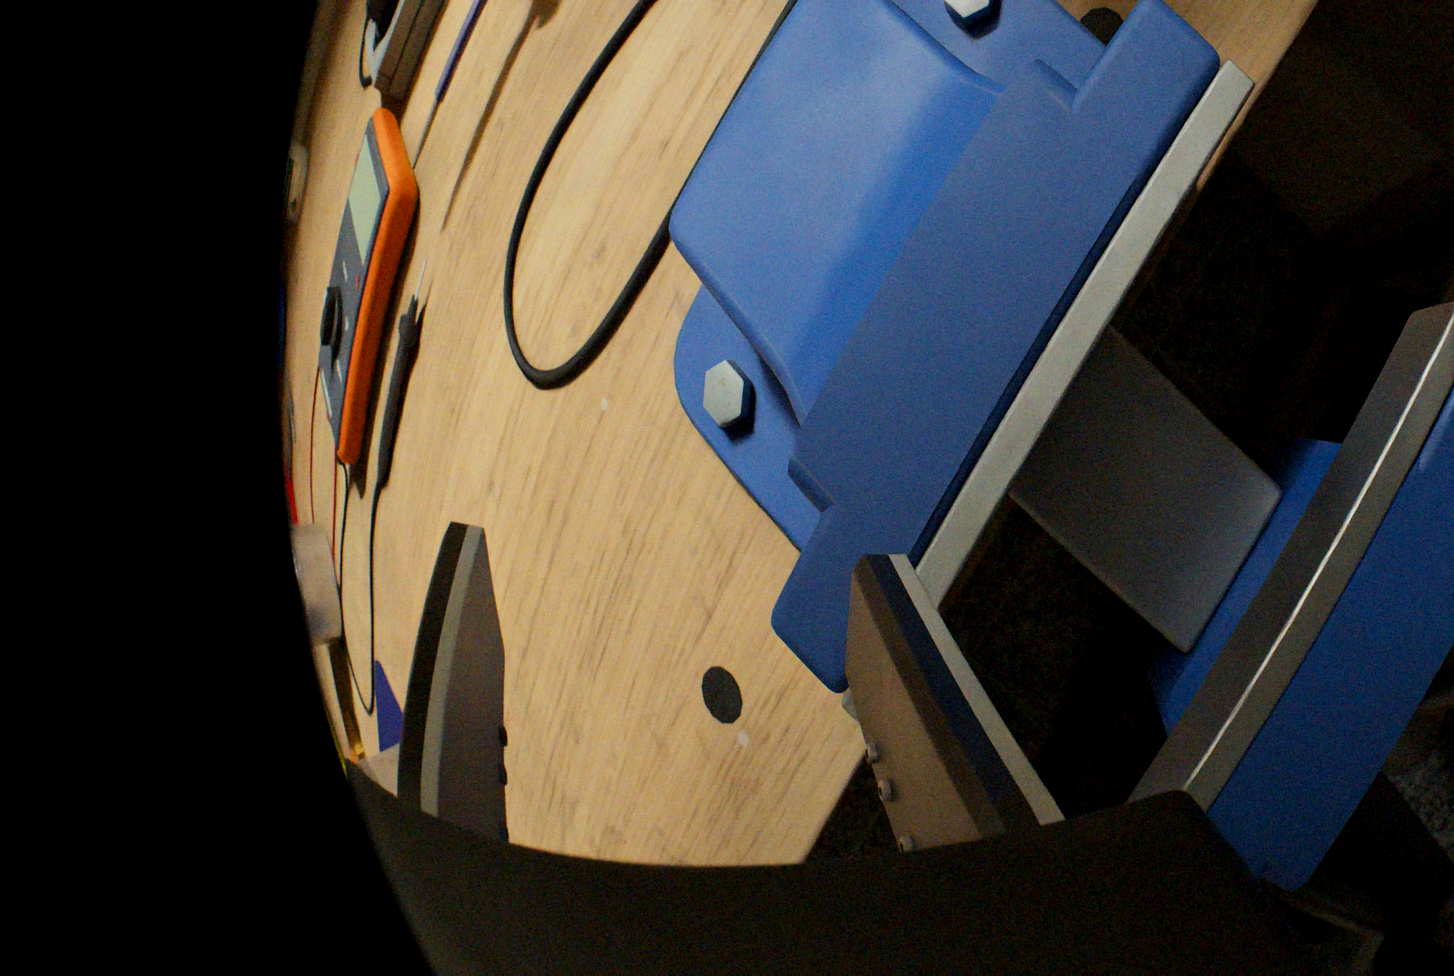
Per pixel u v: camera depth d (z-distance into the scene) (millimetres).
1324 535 147
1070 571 1121
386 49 179
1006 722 1096
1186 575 201
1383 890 969
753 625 241
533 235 232
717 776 235
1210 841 64
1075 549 198
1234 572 203
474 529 69
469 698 53
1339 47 717
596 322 236
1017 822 73
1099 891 56
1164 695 200
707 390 222
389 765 146
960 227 135
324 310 153
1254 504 204
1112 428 200
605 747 226
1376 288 1102
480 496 221
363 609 191
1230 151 1105
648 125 243
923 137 180
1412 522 144
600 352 236
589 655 228
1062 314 139
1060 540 197
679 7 246
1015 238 137
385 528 203
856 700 109
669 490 239
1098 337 138
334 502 186
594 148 238
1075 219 138
